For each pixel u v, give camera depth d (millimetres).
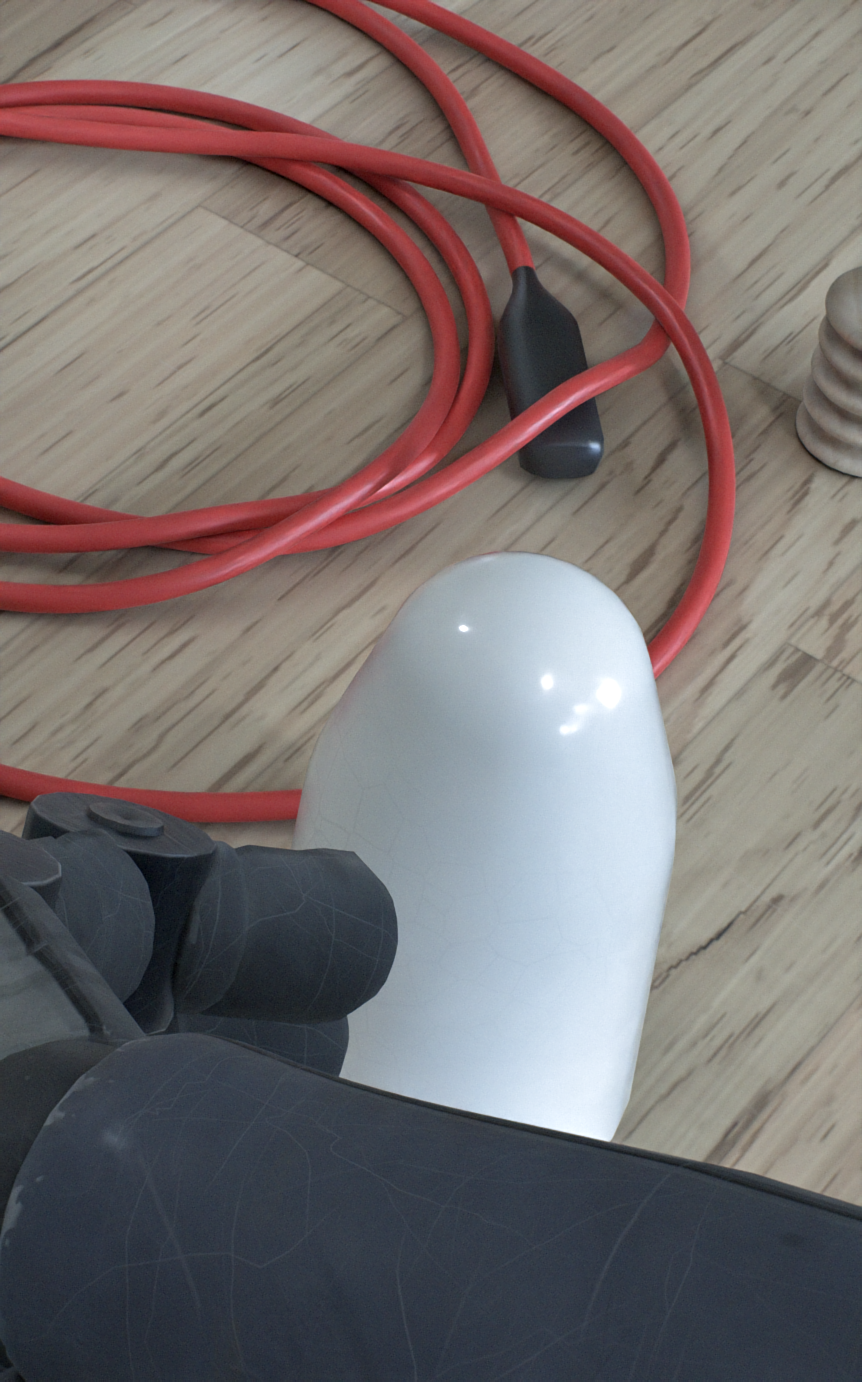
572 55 568
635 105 560
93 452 484
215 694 453
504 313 502
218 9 565
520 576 357
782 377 514
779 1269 151
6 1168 166
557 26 573
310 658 460
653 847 368
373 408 498
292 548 470
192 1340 157
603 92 561
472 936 363
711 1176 158
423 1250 154
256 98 549
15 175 527
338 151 528
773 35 579
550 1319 151
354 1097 164
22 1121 167
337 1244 155
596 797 357
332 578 471
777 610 477
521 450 485
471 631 353
